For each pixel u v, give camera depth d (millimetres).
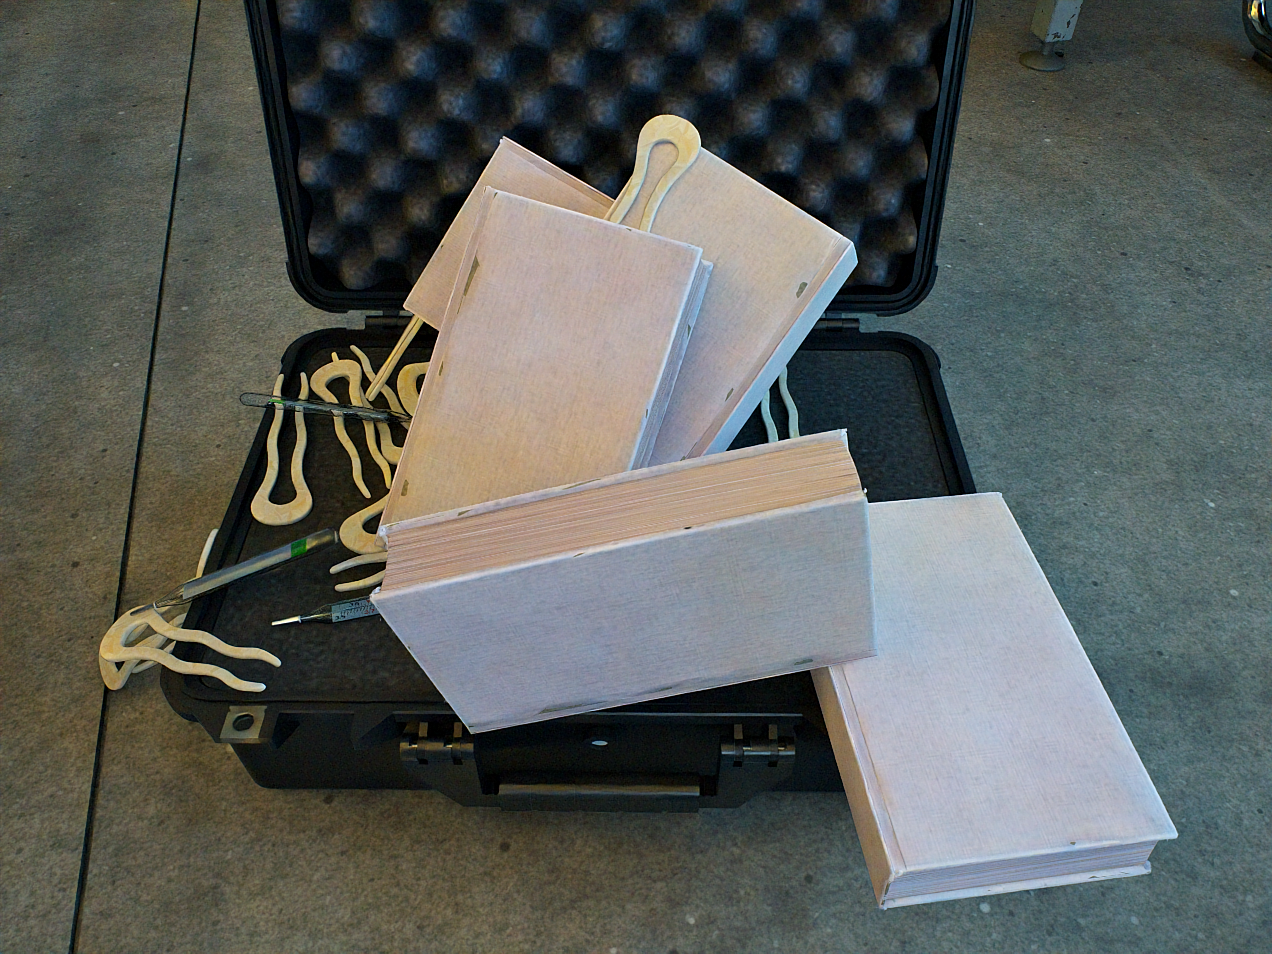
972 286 1007
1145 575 754
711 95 679
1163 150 1197
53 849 607
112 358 926
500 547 426
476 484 555
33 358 925
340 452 669
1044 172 1161
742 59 673
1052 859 453
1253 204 1114
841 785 612
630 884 593
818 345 746
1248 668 698
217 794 632
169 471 826
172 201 1121
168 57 1365
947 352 935
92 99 1280
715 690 544
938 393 701
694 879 595
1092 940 572
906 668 498
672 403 571
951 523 564
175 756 649
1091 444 851
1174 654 705
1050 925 578
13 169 1159
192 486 814
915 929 576
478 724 511
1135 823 443
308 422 689
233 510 624
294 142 700
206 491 811
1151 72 1341
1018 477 824
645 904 585
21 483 816
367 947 568
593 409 538
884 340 746
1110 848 453
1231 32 1431
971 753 466
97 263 1030
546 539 424
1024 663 500
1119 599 738
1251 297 995
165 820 620
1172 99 1288
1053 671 496
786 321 559
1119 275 1020
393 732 538
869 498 641
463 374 558
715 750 581
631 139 693
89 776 640
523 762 593
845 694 489
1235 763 648
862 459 666
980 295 996
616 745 560
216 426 863
